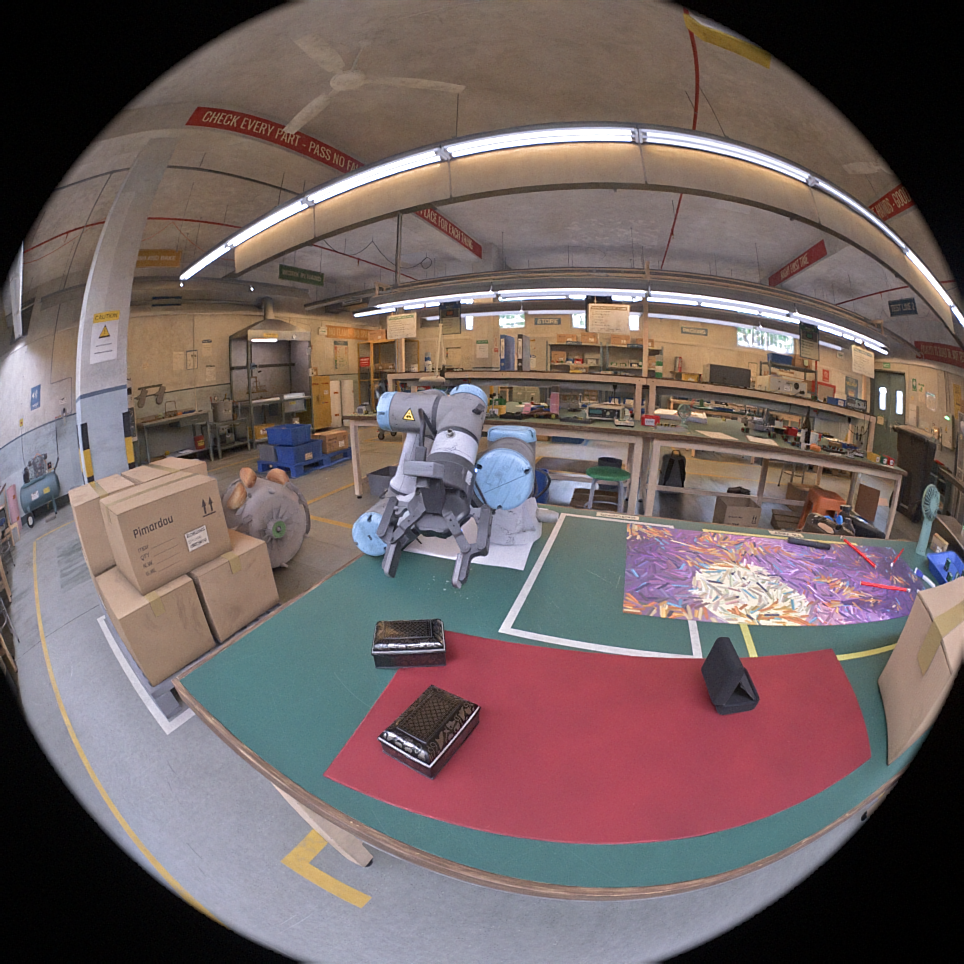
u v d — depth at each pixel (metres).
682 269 5.734
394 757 0.256
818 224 1.688
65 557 1.524
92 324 1.026
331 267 6.255
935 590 0.124
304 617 0.453
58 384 2.273
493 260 5.597
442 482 0.444
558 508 0.878
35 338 1.397
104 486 1.038
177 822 0.355
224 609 1.147
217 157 1.718
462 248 4.913
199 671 0.313
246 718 0.270
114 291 1.107
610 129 1.372
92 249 1.725
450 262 6.614
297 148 1.872
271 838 0.503
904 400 3.481
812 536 0.640
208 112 0.860
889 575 0.392
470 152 1.766
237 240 2.654
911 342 2.363
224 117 1.050
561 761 0.255
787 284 4.009
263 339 5.409
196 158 1.537
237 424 5.863
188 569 1.052
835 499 1.712
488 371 3.136
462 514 0.459
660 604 0.480
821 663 0.283
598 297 2.840
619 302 3.139
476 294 2.880
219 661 0.340
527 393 7.996
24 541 1.343
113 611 0.722
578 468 4.306
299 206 2.312
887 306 2.790
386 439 6.257
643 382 2.692
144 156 0.669
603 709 0.310
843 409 2.011
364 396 9.050
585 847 0.166
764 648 0.351
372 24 0.580
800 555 0.563
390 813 0.202
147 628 0.808
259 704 0.293
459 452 0.492
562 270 2.613
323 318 7.441
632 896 0.105
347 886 0.413
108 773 0.296
